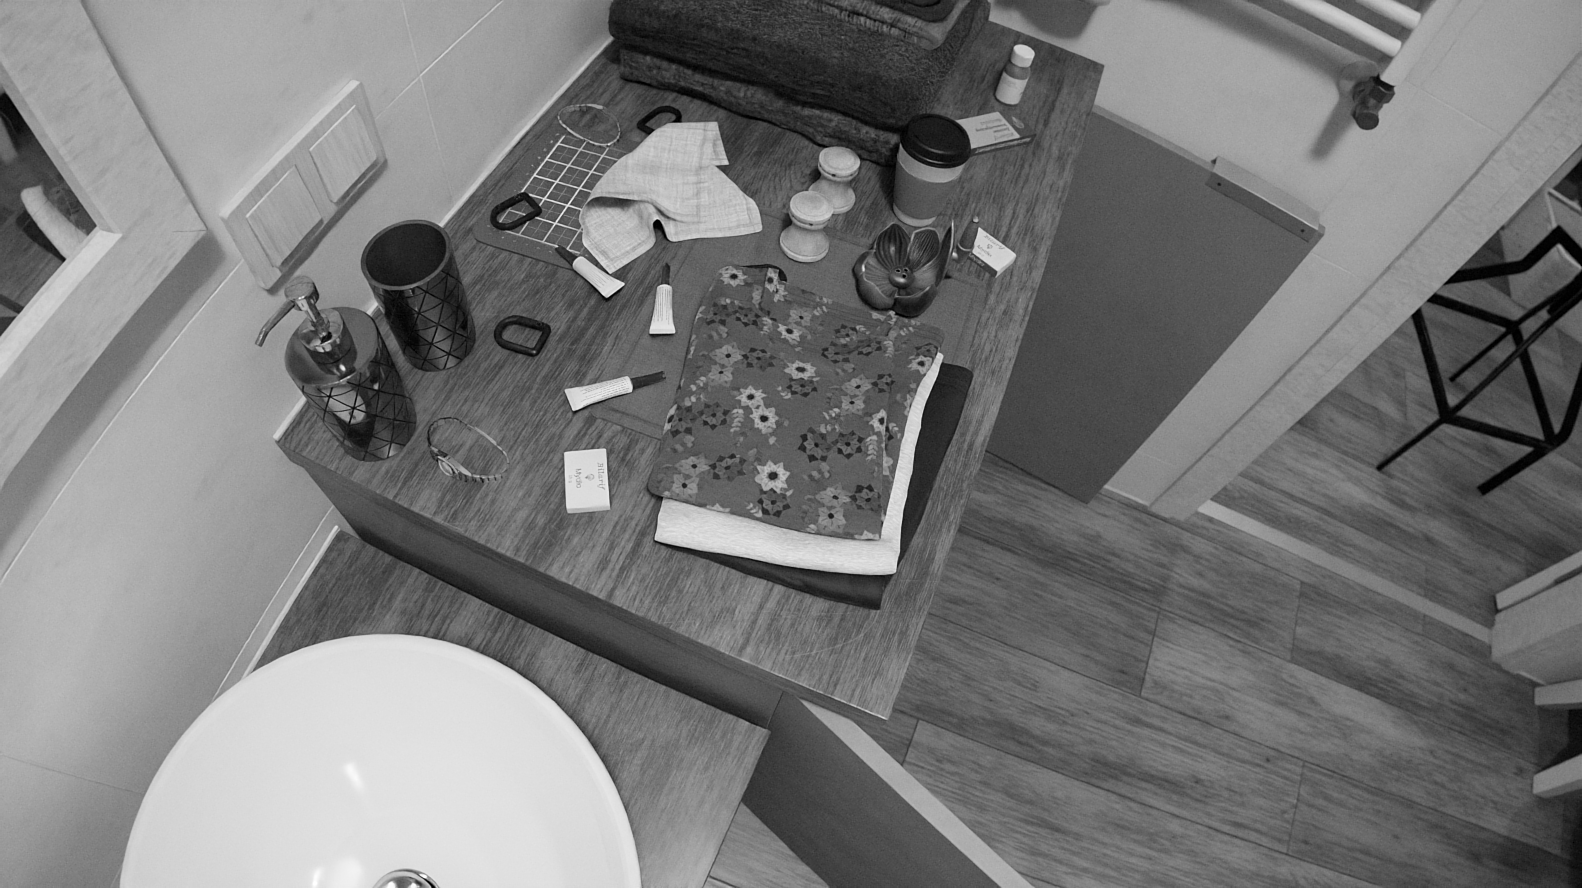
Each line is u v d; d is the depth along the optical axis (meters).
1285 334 1.257
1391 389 2.038
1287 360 1.298
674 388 0.719
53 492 0.447
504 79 0.769
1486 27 0.745
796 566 0.639
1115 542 1.735
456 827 0.673
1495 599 1.784
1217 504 1.802
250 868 0.609
